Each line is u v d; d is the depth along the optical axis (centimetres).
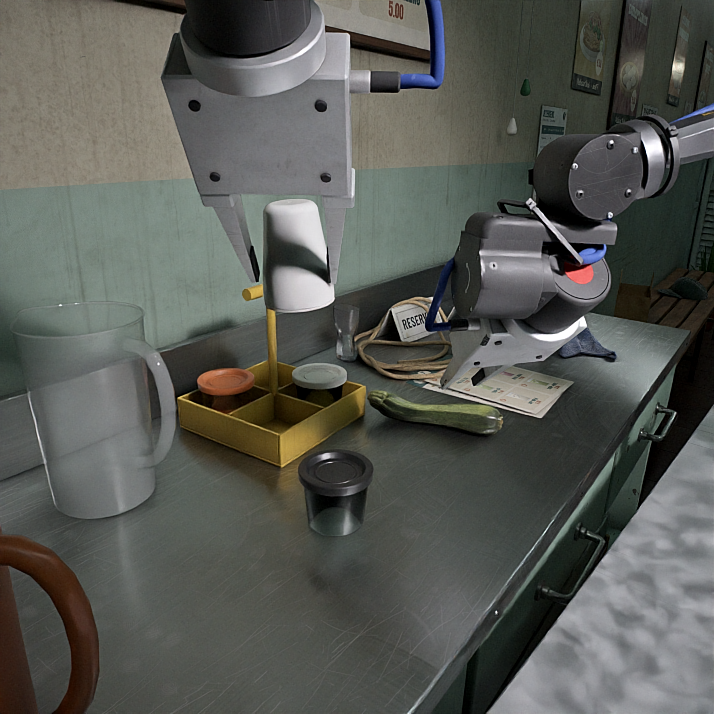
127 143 67.7
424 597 47.7
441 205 128.3
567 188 38.8
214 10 24.2
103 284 69.2
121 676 40.0
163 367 76.6
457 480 64.4
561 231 40.8
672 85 280.1
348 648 42.7
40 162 60.4
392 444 71.8
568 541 70.6
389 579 49.6
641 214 285.6
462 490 62.5
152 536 54.5
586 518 76.6
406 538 54.8
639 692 38.7
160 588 48.2
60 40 59.2
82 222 65.5
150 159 70.5
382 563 51.5
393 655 42.2
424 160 119.0
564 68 167.6
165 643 42.8
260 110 29.5
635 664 40.9
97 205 66.4
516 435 74.4
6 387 62.7
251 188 34.3
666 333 115.4
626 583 48.6
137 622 44.7
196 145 31.6
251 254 42.2
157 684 39.5
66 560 51.1
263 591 48.1
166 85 28.3
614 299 277.7
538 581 62.7
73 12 59.6
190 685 39.5
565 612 45.5
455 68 120.8
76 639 27.8
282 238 42.7
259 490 62.0
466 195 136.5
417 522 57.2
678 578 49.2
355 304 107.7
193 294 80.1
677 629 43.9
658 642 42.7
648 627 44.1
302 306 44.2
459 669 43.5
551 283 41.2
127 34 64.7
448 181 128.5
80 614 27.5
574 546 74.3
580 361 99.9
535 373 93.5
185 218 76.4
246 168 33.0
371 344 106.8
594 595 47.3
